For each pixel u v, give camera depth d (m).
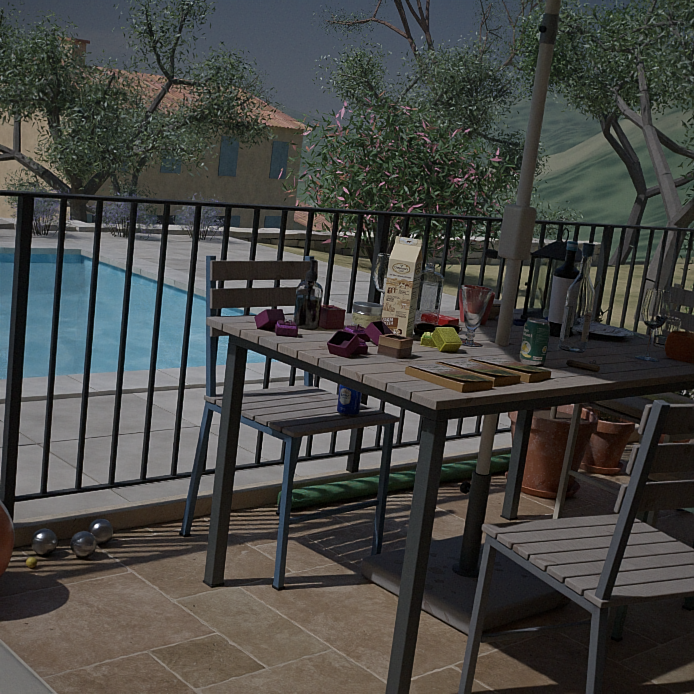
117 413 3.286
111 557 3.156
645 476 2.029
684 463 2.098
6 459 3.071
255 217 3.462
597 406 3.750
